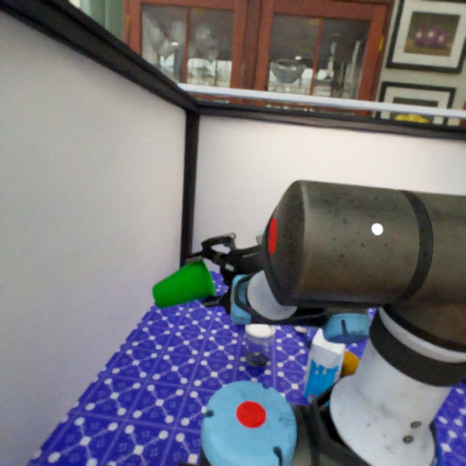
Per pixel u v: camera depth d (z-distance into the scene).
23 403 0.406
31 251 0.387
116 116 0.555
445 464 0.492
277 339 0.780
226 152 1.049
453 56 1.438
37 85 0.364
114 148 0.561
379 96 1.520
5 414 0.377
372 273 0.148
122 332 0.697
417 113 0.805
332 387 0.288
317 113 0.952
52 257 0.428
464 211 0.158
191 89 0.827
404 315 0.191
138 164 0.673
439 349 0.181
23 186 0.361
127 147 0.612
